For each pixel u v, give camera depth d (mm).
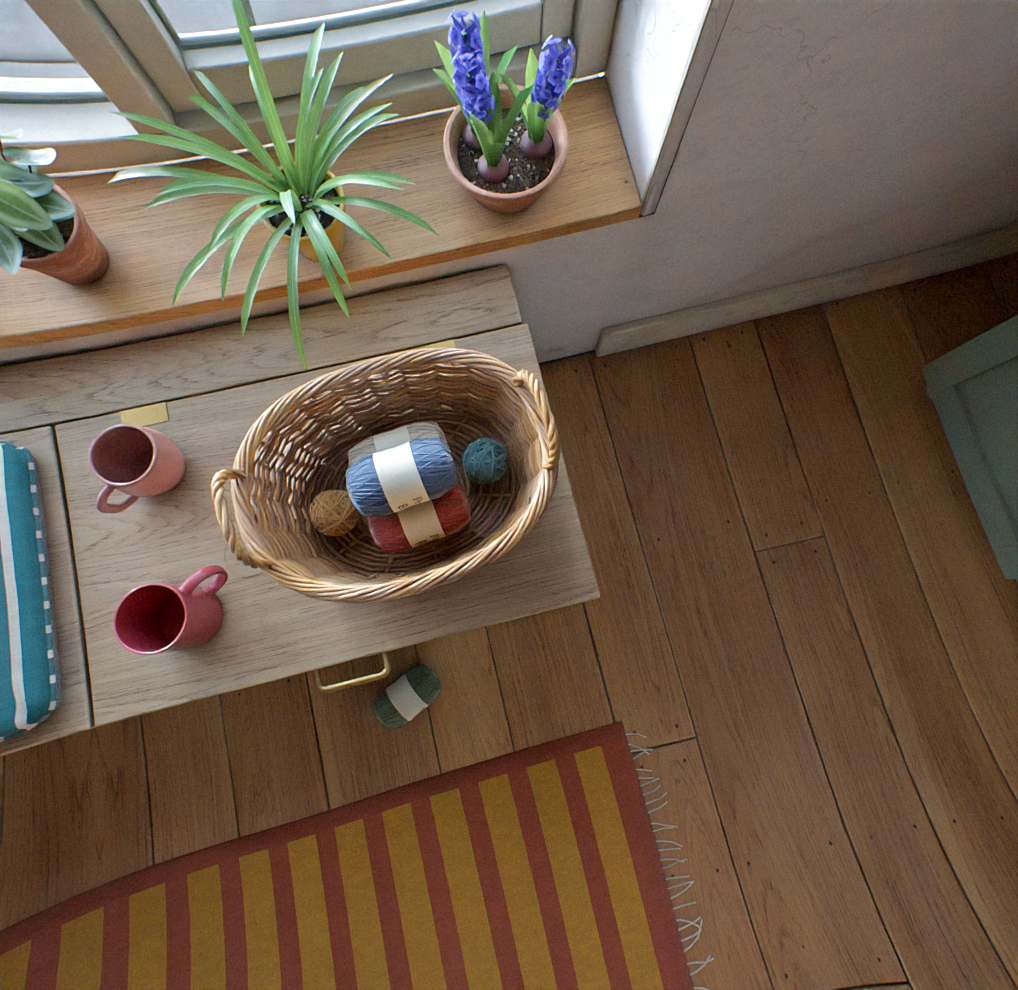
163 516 895
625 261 1053
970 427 1243
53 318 876
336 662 864
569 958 1224
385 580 820
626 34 835
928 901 1249
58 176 908
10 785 1279
